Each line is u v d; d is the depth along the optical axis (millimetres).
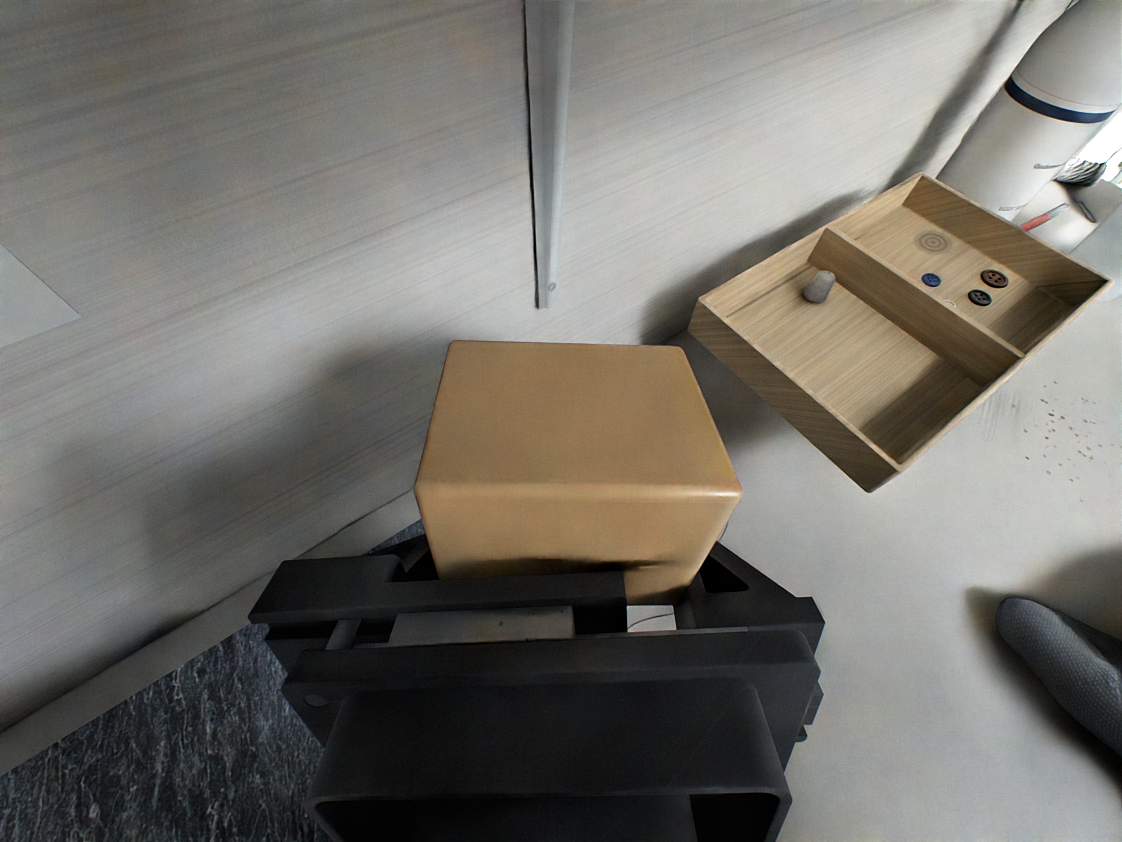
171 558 275
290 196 175
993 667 316
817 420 310
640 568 126
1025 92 396
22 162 128
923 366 355
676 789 77
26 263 144
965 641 324
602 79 216
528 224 253
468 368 131
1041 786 284
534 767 82
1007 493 379
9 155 126
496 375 129
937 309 344
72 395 179
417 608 108
